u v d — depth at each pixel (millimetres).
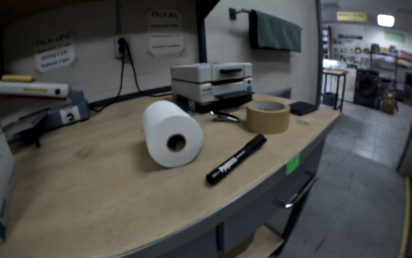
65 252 99
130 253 122
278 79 1456
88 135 388
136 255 127
